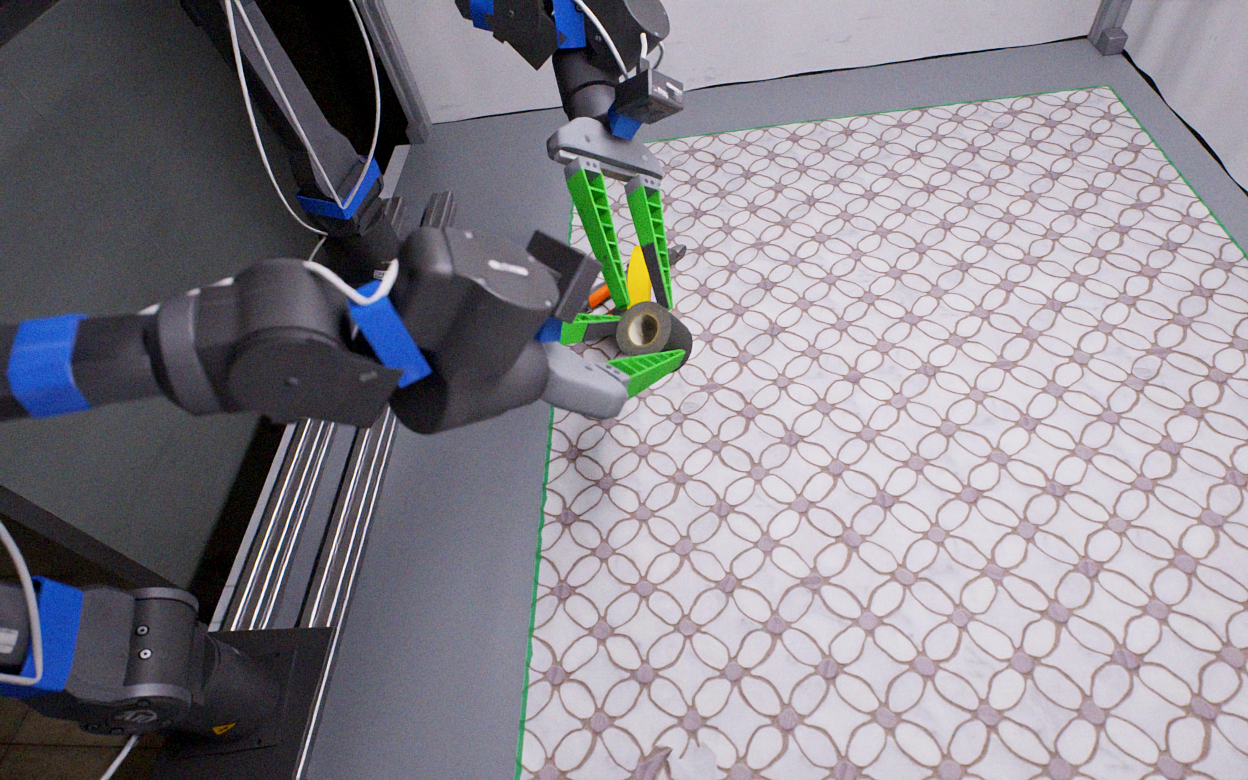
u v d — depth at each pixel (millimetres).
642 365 482
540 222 984
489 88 1152
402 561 681
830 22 1063
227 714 526
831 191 932
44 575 1779
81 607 441
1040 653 547
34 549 1268
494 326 320
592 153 568
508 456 741
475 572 662
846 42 1086
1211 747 494
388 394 335
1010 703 529
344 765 572
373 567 682
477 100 1169
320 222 797
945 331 758
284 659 593
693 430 726
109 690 433
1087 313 745
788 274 847
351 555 665
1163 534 590
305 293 312
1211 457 626
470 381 356
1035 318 751
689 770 531
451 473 738
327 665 614
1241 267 753
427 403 356
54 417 1247
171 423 1508
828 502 653
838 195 925
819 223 896
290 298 305
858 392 725
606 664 591
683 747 542
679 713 558
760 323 805
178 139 1565
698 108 1108
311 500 735
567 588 638
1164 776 487
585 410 422
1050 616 563
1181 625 545
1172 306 735
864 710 540
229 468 1677
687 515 666
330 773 570
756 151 1013
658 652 590
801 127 1033
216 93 1691
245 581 658
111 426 1361
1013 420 678
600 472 710
